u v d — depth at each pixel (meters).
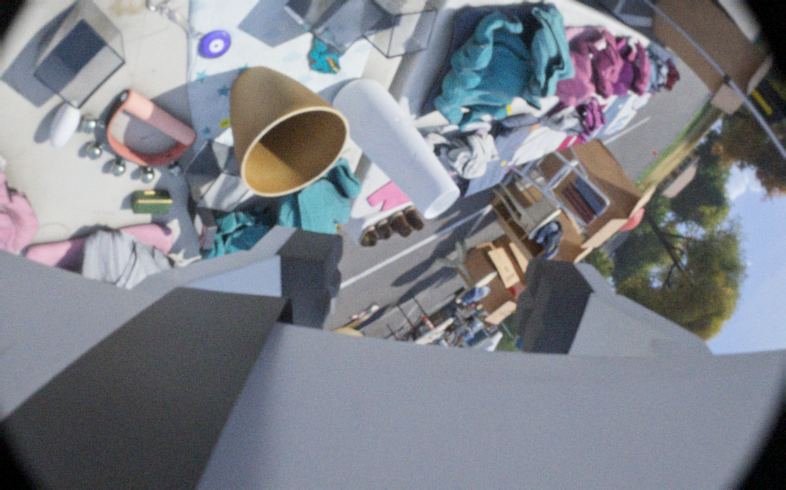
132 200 0.527
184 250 0.744
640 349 0.053
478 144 0.911
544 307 0.067
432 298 8.022
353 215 1.097
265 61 0.494
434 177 0.566
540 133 1.438
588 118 1.289
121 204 0.528
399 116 0.602
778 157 16.921
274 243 0.072
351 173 0.768
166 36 0.362
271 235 0.075
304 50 0.519
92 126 0.362
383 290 4.867
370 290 4.494
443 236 4.386
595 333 0.063
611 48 0.849
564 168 2.996
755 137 19.117
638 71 1.111
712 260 24.720
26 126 0.300
